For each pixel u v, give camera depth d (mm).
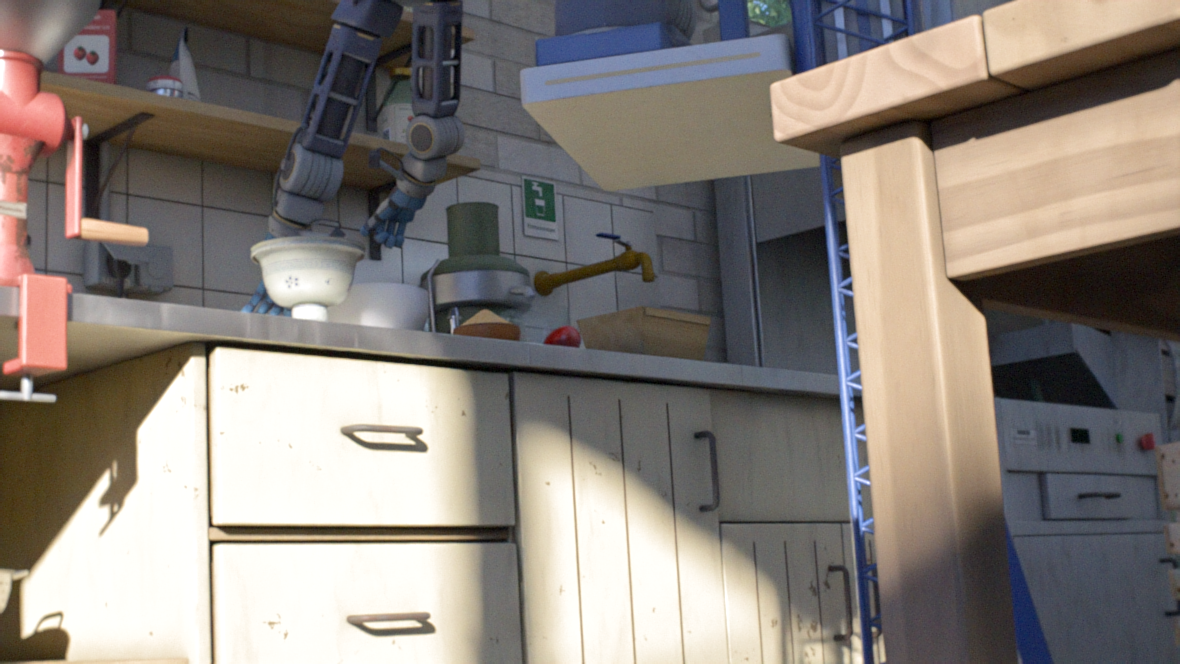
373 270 3178
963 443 970
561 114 2033
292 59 3141
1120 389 4226
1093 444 3533
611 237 3287
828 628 2843
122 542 2148
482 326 2562
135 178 2838
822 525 2883
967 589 946
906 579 968
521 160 3535
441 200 3336
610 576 2490
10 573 2049
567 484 2462
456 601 2270
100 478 2207
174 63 2802
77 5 2012
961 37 946
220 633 2004
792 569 2802
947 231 990
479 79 3485
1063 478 3416
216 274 2922
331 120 2336
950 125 996
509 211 3466
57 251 2706
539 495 2417
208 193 2940
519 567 2378
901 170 1000
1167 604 3653
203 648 2000
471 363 2373
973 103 979
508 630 2327
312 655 2087
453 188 3365
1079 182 929
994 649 955
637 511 2558
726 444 2769
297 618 2081
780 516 2836
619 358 2563
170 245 2864
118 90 2577
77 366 2214
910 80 969
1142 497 3697
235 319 2075
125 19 2893
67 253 2719
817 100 1018
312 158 2335
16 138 1981
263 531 2099
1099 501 3510
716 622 2641
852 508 1738
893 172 1005
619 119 2067
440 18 2531
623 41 1977
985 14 934
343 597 2138
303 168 2321
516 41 3590
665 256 3809
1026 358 4128
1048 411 3418
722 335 3903
